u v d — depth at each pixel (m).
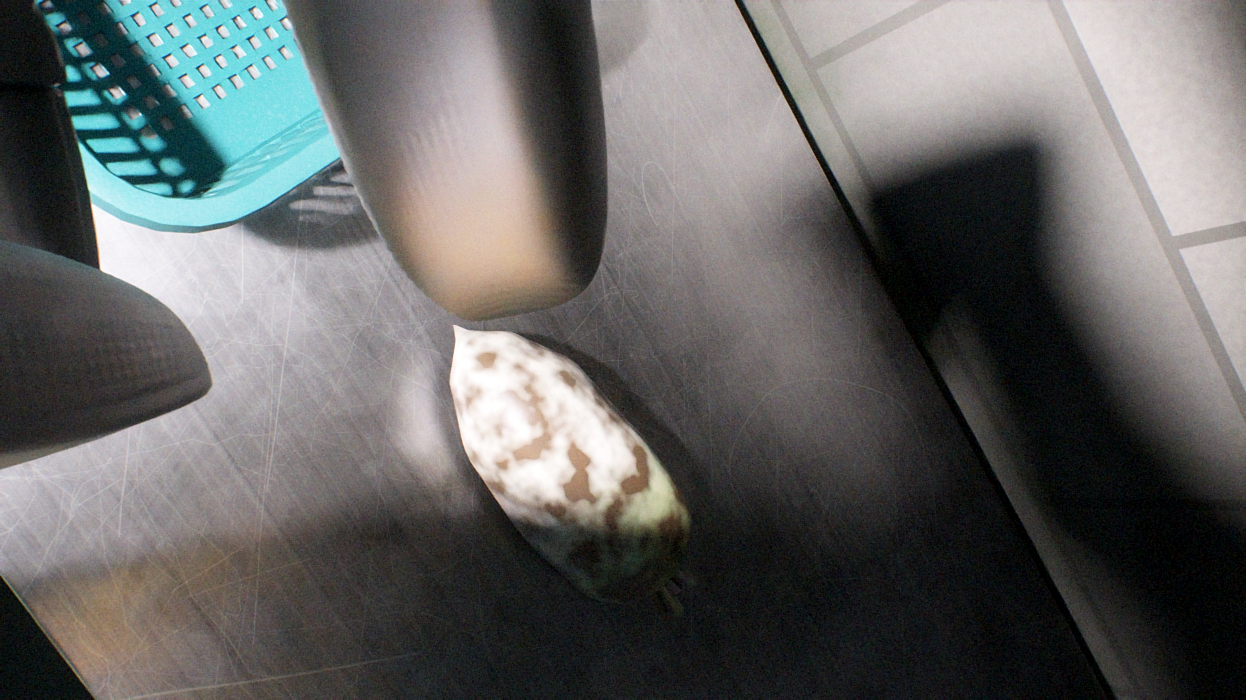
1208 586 0.810
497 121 0.086
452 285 0.093
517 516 0.596
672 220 0.719
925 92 0.749
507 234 0.089
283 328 0.580
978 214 0.773
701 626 0.696
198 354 0.086
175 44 0.565
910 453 0.808
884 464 0.794
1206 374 0.712
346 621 0.581
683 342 0.713
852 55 0.777
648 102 0.719
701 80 0.744
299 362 0.583
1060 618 0.872
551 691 0.638
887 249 0.856
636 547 0.597
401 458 0.606
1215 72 0.604
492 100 0.085
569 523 0.585
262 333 0.574
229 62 0.578
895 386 0.808
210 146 0.568
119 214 0.446
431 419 0.617
